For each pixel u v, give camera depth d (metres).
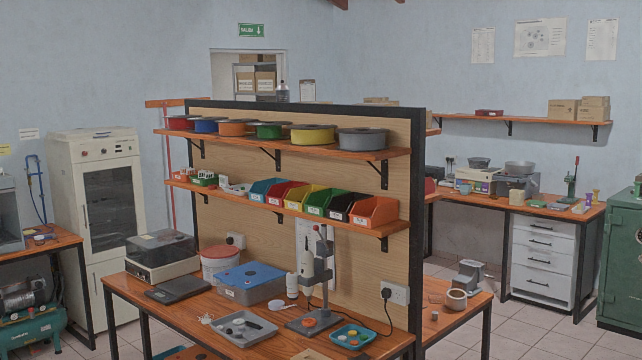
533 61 4.309
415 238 1.931
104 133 3.588
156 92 4.338
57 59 3.755
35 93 3.680
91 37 3.905
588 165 4.146
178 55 4.438
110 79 4.049
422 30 4.974
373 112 1.969
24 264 3.771
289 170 2.351
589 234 4.010
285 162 2.361
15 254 3.167
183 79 4.501
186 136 2.494
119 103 4.125
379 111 1.949
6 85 3.543
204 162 2.811
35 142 3.721
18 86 3.597
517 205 4.017
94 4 3.890
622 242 3.539
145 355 2.424
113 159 3.645
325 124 2.095
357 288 2.180
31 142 3.702
